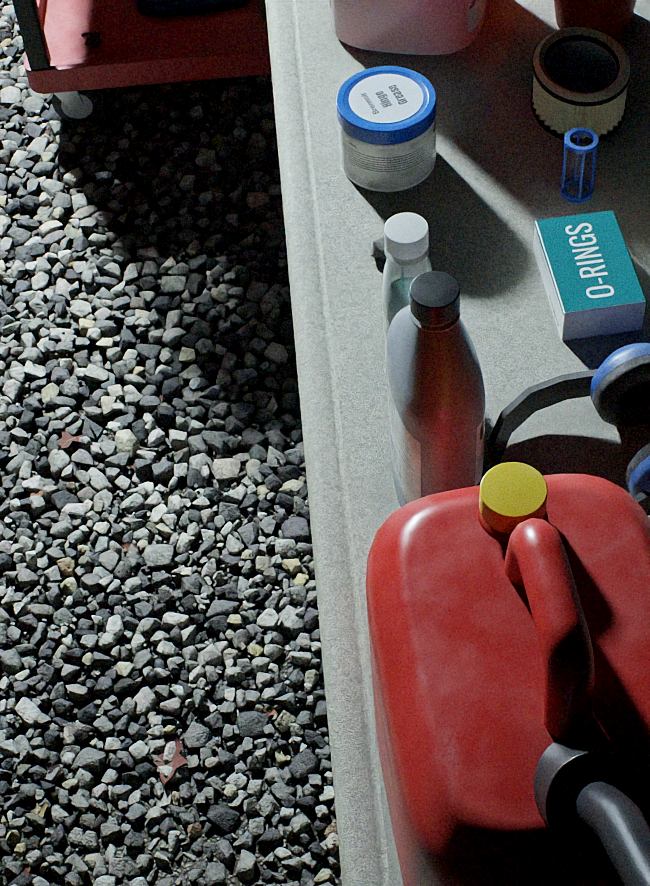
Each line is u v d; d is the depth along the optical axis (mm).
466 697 793
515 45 1460
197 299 2299
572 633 742
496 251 1289
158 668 1907
